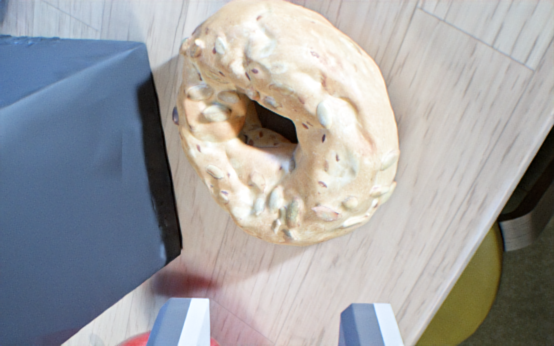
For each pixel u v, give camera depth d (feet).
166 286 1.288
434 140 0.811
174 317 0.439
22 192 0.924
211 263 1.178
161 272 1.275
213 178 0.947
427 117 0.801
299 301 1.095
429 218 0.871
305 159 0.842
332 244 0.995
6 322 0.963
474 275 2.353
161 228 1.142
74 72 0.939
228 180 0.932
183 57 0.985
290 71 0.768
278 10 0.780
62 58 1.007
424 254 0.904
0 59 1.066
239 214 0.938
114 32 1.041
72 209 0.996
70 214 0.996
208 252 1.169
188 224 1.164
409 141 0.833
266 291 1.130
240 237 1.104
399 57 0.783
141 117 1.045
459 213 0.840
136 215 1.095
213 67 0.844
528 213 2.252
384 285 0.973
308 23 0.772
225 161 0.929
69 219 0.997
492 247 2.260
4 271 0.938
